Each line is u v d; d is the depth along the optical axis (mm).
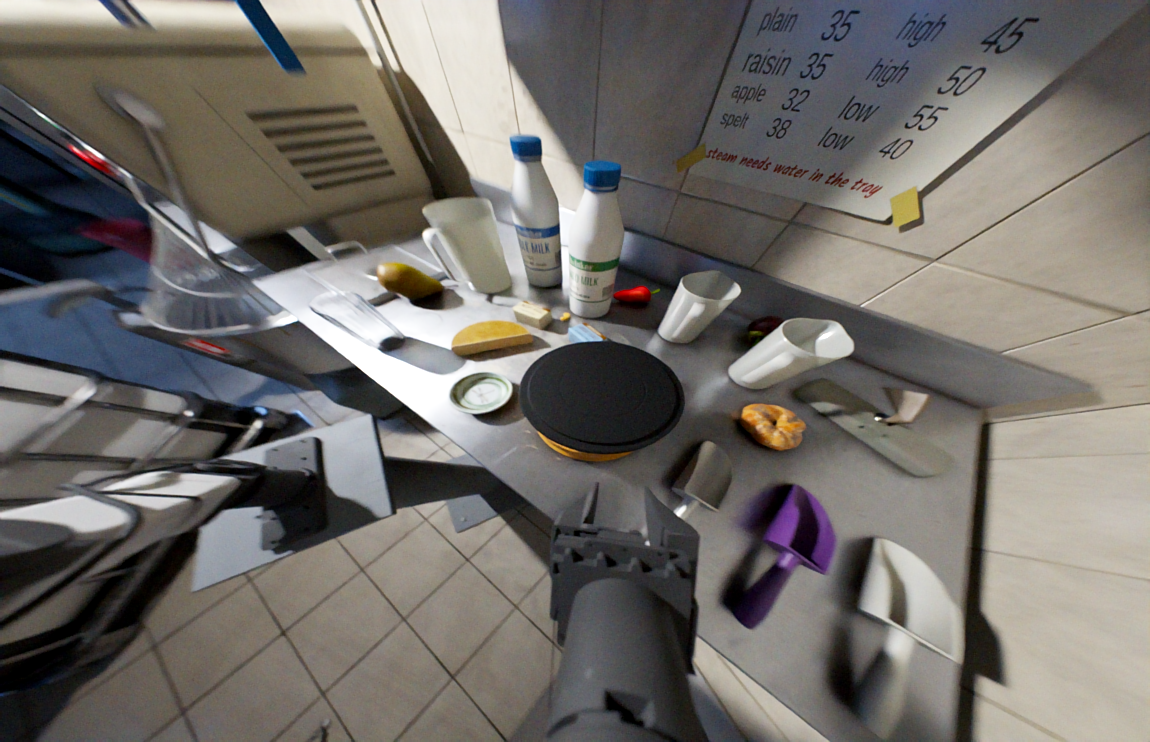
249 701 725
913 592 237
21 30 285
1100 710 188
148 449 810
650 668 85
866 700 193
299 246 636
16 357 668
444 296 473
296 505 318
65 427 685
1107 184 208
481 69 408
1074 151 205
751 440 332
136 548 147
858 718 191
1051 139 207
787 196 320
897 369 399
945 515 289
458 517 1001
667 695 78
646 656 88
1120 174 202
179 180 411
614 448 203
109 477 171
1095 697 193
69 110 327
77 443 702
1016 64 190
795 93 255
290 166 476
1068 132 201
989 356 324
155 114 360
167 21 332
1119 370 283
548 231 389
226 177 439
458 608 857
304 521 309
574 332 385
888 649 206
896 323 352
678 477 301
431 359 386
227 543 301
